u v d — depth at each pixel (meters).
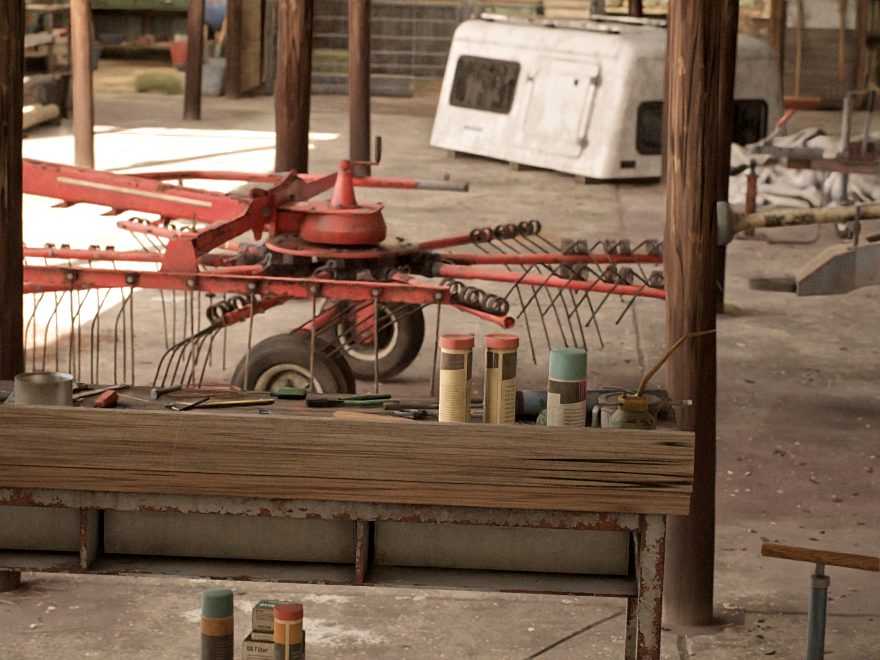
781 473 7.383
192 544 4.040
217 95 21.999
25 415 3.848
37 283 7.245
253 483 3.848
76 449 3.854
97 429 3.845
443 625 5.689
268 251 7.877
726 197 10.307
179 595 5.876
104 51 27.382
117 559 4.035
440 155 17.120
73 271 6.626
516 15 23.979
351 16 14.926
